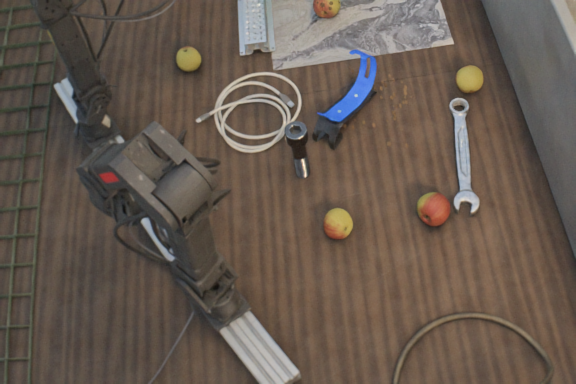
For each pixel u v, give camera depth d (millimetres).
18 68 1632
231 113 1563
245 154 1494
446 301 1285
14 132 1503
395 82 1626
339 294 1292
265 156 1492
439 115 1567
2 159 1458
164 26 1730
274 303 1276
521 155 1499
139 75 1628
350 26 1734
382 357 1211
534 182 1455
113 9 1766
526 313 1267
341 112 1523
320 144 1514
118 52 1673
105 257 1322
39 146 1487
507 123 1553
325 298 1286
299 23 1739
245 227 1380
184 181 952
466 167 1468
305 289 1297
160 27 1728
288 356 1208
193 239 1018
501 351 1219
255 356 1176
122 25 1730
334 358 1208
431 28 1732
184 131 1158
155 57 1664
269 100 1588
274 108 1574
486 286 1304
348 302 1281
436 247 1359
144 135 976
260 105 1579
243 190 1436
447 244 1363
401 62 1664
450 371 1194
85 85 1367
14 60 1648
